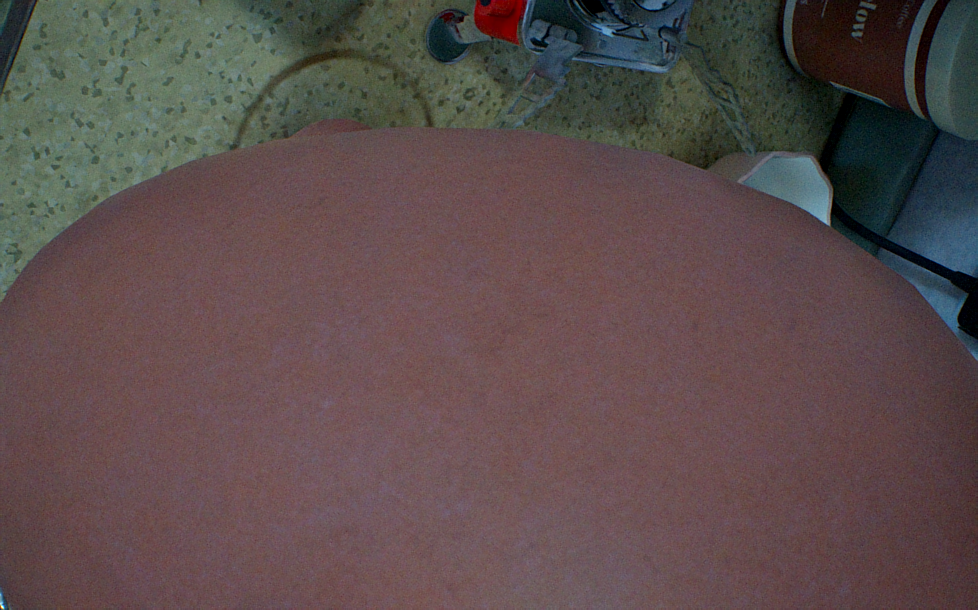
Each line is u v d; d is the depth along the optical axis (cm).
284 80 38.3
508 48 43.4
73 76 33.7
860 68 48.0
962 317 49.3
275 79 38.1
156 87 35.6
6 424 5.0
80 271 5.2
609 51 39.6
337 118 40.4
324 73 39.1
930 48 43.4
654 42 40.7
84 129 34.8
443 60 41.7
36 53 32.5
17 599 5.1
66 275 5.3
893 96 47.5
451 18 40.9
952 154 54.8
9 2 34.7
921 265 52.6
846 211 57.8
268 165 5.4
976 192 53.2
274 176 5.3
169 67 35.5
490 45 42.8
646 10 36.8
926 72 44.0
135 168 36.6
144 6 34.0
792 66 53.4
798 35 50.7
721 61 50.9
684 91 50.3
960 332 51.4
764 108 54.3
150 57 35.0
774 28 52.0
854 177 57.8
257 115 38.4
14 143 33.5
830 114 57.9
